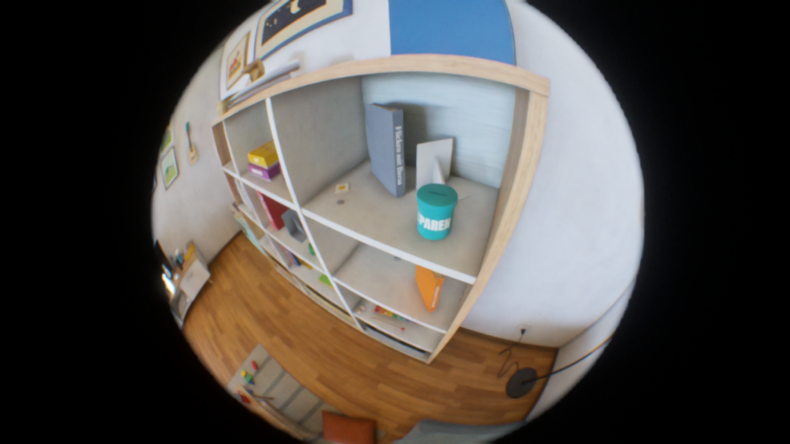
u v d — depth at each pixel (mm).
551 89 302
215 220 1633
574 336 706
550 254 575
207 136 1216
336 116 519
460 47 231
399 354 1124
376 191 552
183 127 769
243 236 1998
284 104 356
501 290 812
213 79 865
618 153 231
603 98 177
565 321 693
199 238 1405
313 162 507
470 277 341
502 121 431
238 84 866
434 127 541
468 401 769
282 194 570
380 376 992
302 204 516
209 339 830
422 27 236
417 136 585
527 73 121
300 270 1159
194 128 969
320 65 568
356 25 411
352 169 657
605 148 270
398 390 905
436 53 263
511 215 229
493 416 583
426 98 495
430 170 528
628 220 271
